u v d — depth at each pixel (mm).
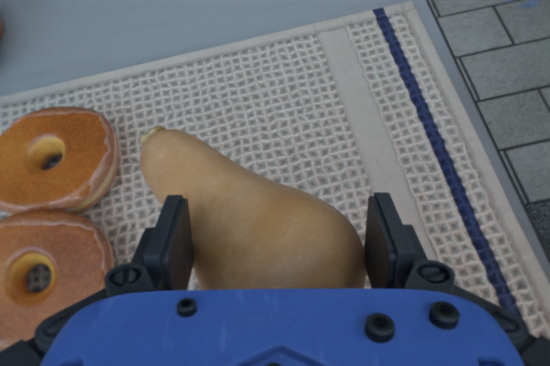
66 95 399
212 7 432
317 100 378
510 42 1295
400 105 371
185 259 174
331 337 98
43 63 419
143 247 162
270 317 103
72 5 446
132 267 145
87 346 99
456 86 378
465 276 313
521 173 1135
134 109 387
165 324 103
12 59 424
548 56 1268
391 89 377
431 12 411
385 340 97
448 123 361
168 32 424
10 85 412
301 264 165
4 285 292
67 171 327
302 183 349
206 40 417
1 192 324
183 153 205
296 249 167
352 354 94
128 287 135
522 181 1126
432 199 336
